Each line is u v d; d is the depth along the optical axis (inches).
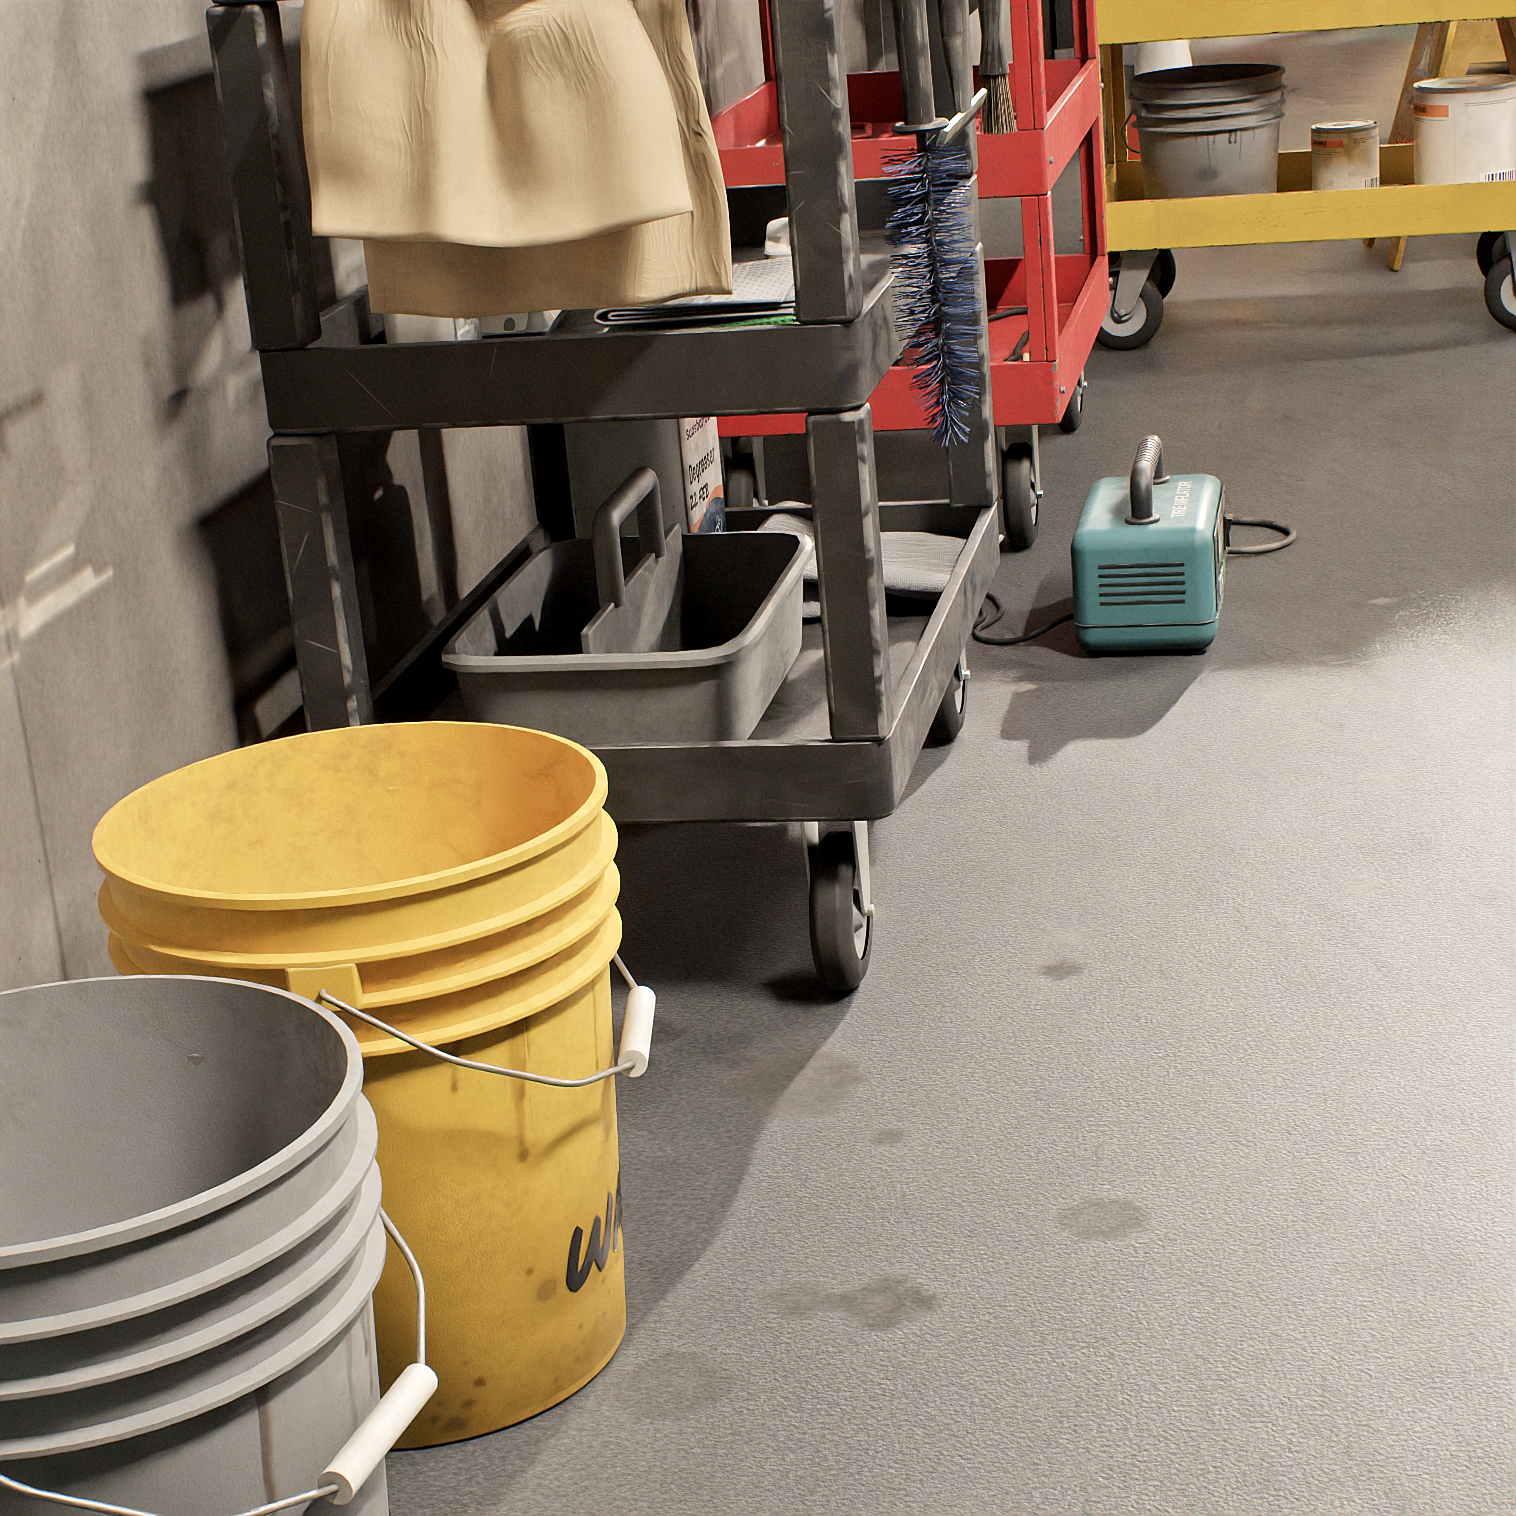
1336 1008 88.76
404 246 84.21
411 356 86.35
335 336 93.02
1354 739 111.52
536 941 66.89
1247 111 179.55
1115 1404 68.96
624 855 106.39
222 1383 52.01
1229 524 128.13
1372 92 292.80
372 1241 56.64
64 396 82.10
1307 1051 86.10
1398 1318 71.53
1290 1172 79.10
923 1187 80.09
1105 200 178.79
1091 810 106.68
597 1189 70.80
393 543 109.25
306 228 87.10
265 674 96.51
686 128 81.95
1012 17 131.03
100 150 84.70
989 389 112.03
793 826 107.75
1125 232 179.17
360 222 82.13
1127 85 315.92
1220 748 111.85
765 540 104.10
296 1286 52.73
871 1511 65.65
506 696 92.68
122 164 86.17
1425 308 188.17
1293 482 149.06
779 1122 84.63
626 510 95.57
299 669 90.44
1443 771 107.40
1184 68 187.43
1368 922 94.77
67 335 82.36
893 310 90.08
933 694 96.74
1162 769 110.18
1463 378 168.19
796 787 88.57
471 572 118.56
